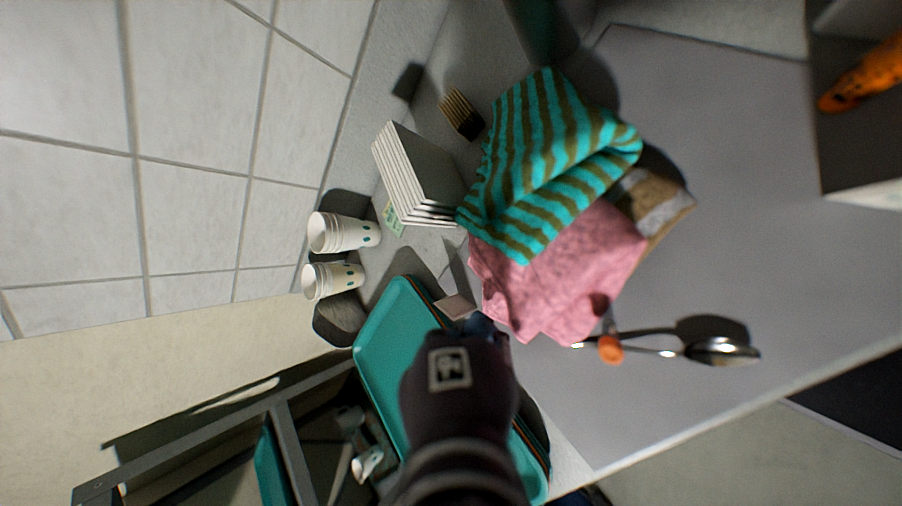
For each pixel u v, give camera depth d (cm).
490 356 14.6
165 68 22.7
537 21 20.9
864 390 49.2
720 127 18.4
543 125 20.9
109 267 29.7
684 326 20.0
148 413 49.9
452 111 30.6
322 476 85.4
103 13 19.1
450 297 32.7
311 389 98.2
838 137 15.2
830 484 66.2
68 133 21.6
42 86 19.4
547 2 19.2
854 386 49.9
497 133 25.7
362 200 47.9
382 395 44.3
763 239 17.3
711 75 18.6
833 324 15.6
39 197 22.8
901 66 11.6
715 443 79.8
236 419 59.0
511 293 24.8
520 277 23.3
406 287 39.1
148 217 29.0
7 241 23.3
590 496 100.2
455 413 11.6
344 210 46.5
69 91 20.3
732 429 77.2
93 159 23.5
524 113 23.5
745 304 17.9
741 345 17.7
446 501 8.1
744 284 17.9
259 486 70.8
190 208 31.1
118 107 22.4
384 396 44.2
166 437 58.6
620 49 22.1
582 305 20.6
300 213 42.0
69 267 27.4
